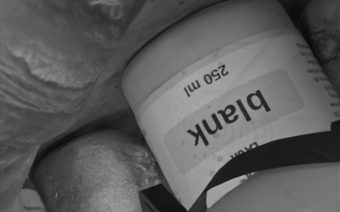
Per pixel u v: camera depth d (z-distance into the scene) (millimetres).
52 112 144
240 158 133
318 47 286
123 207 295
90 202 296
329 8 288
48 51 137
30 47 135
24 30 134
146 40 266
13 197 158
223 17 259
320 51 286
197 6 260
